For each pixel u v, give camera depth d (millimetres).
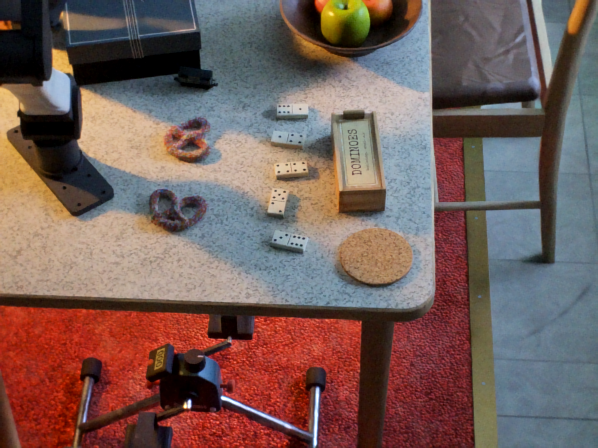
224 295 1829
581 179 2964
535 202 2683
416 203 1936
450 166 2993
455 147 3030
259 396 2603
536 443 2532
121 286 1840
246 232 1902
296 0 2154
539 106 3112
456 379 2627
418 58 2133
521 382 2621
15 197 1945
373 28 2161
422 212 1925
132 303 1828
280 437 2544
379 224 1910
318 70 2116
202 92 2084
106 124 2040
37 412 2581
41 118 1896
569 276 2789
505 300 2750
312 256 1873
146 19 2068
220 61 2130
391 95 2079
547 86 2528
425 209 1928
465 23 2586
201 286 1840
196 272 1855
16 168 1982
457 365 2649
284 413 2578
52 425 2562
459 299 2754
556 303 2744
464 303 2747
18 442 2302
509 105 3114
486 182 2959
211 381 2351
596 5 2290
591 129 3063
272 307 1820
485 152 3018
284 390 2612
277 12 2205
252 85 2094
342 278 1848
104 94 2082
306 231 1902
